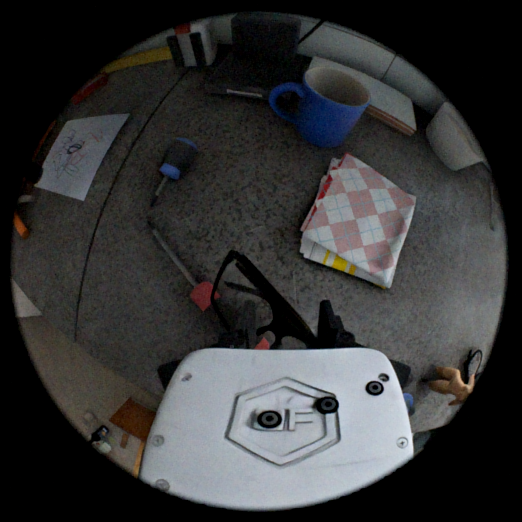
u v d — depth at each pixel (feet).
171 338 0.824
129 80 0.948
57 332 3.620
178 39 0.675
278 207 0.871
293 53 0.761
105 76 0.920
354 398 0.221
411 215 0.798
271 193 0.875
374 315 0.839
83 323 0.820
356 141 0.904
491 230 0.887
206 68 0.945
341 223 0.825
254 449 0.167
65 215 0.863
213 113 0.909
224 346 0.411
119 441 3.393
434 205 0.886
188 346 0.823
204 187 0.875
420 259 0.861
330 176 0.850
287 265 0.853
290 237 0.861
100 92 0.945
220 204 0.870
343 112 0.618
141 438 2.575
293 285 0.847
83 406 3.453
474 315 0.838
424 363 0.818
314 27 0.626
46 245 0.849
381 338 0.831
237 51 0.767
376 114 0.888
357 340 0.830
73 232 0.856
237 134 0.898
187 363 0.305
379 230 0.825
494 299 0.847
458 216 0.885
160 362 0.815
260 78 0.834
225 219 0.865
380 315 0.839
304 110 0.720
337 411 0.208
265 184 0.878
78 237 0.854
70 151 0.898
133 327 0.825
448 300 0.846
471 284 0.854
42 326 3.611
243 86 0.832
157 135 0.898
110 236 0.856
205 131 0.899
